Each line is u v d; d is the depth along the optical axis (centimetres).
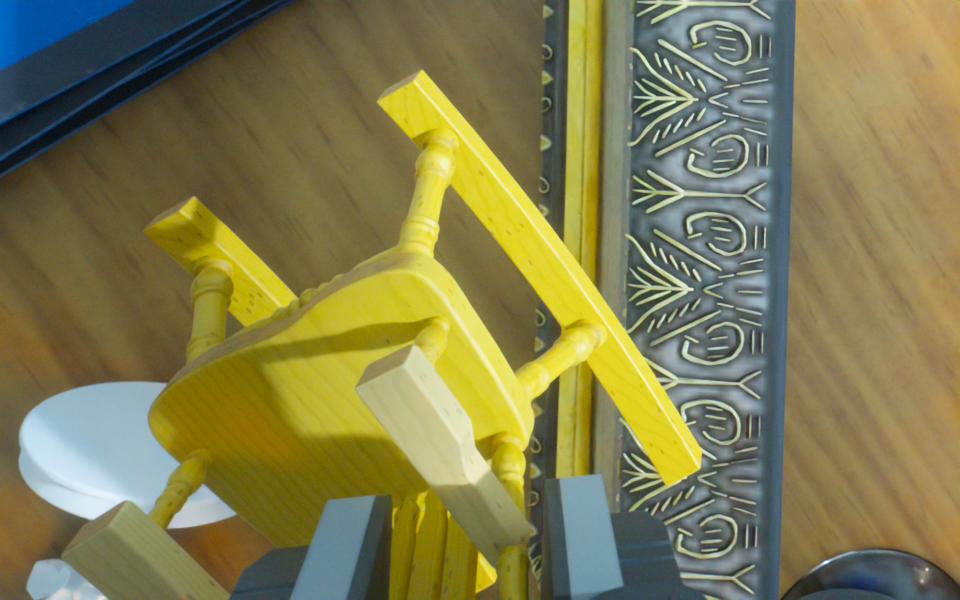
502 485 17.8
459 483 16.5
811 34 44.8
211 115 41.9
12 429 41.5
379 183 42.8
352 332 17.9
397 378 15.9
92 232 41.6
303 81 42.3
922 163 45.6
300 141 42.4
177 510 17.5
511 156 43.4
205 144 41.9
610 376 22.1
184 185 41.9
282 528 18.9
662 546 15.6
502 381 18.5
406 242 18.6
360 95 42.6
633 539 15.8
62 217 41.4
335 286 17.9
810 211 45.1
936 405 46.1
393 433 16.2
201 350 19.0
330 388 18.2
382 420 16.1
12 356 41.4
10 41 38.4
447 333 18.0
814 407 45.4
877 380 45.7
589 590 13.5
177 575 16.8
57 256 41.4
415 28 42.7
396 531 18.3
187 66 41.7
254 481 18.6
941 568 46.4
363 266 18.1
